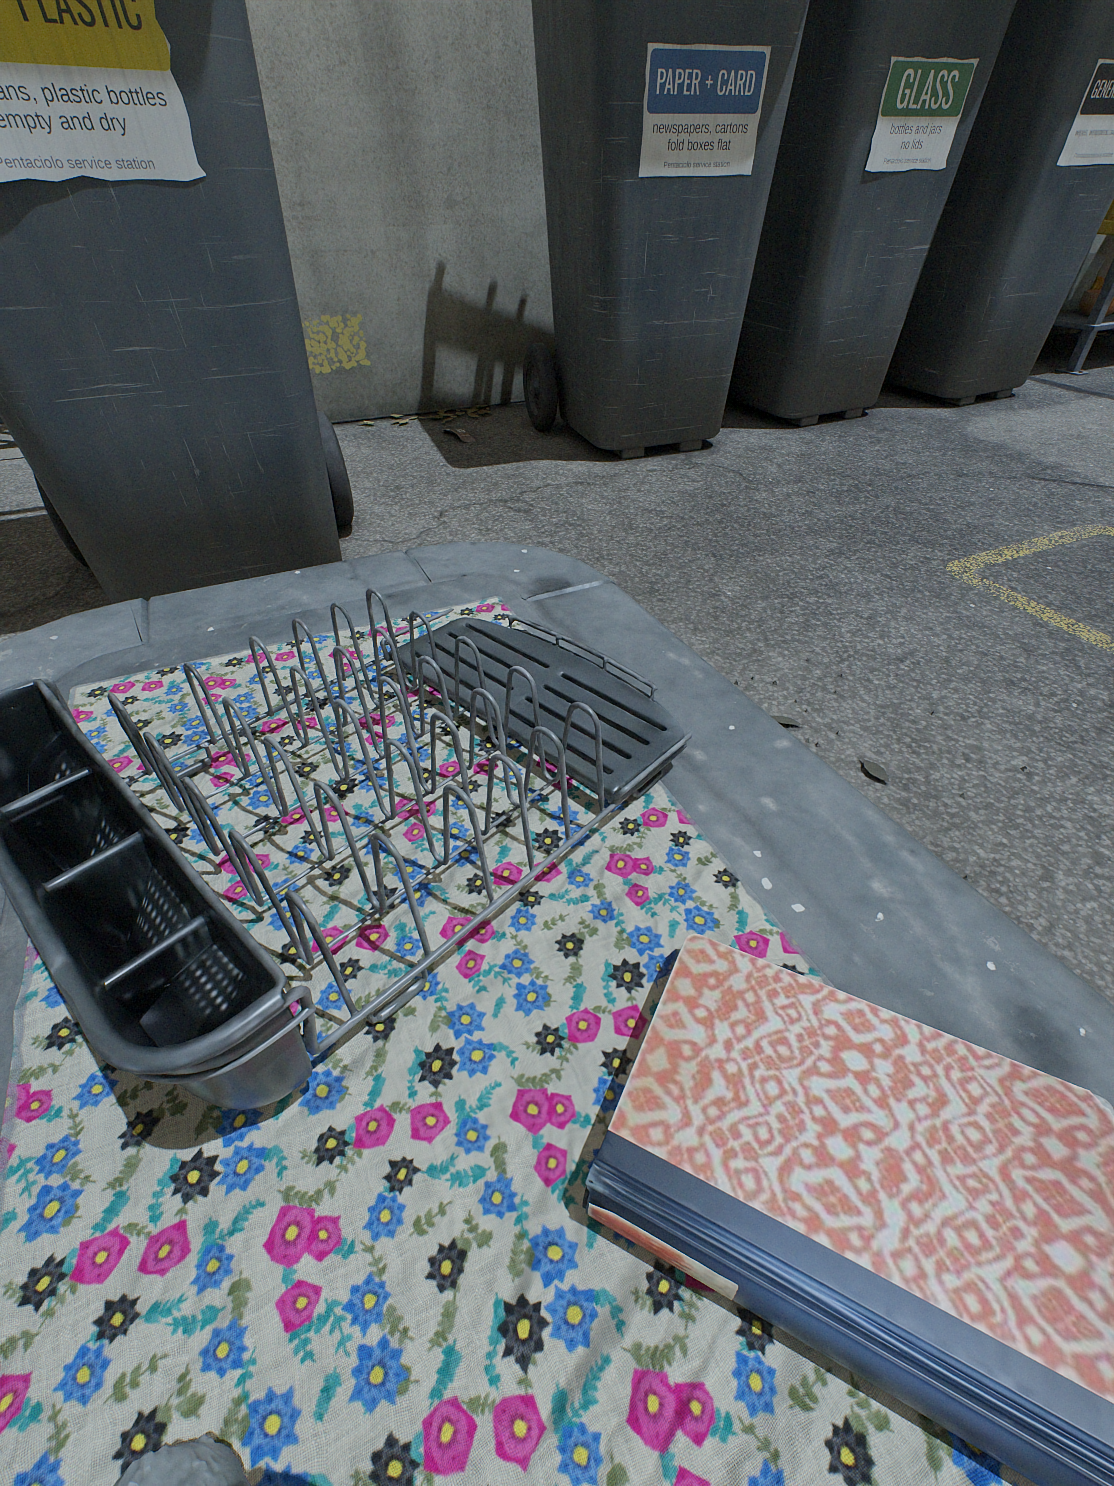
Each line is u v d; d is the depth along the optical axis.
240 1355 0.281
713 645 0.979
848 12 1.301
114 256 0.736
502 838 0.496
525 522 1.333
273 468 0.929
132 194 0.714
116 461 0.849
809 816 0.515
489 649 0.639
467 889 0.461
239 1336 0.286
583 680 0.595
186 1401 0.272
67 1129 0.348
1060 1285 0.270
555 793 0.532
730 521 1.327
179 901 0.366
